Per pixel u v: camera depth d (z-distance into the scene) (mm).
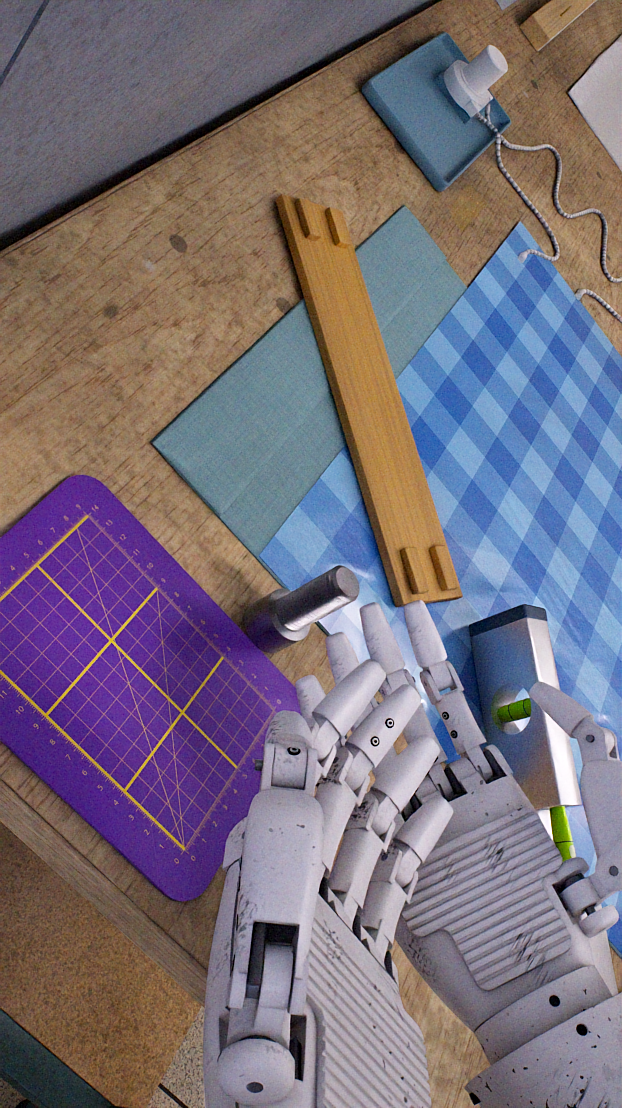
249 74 632
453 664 598
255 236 627
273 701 493
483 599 643
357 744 332
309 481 574
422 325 718
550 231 922
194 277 575
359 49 813
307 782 241
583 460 803
